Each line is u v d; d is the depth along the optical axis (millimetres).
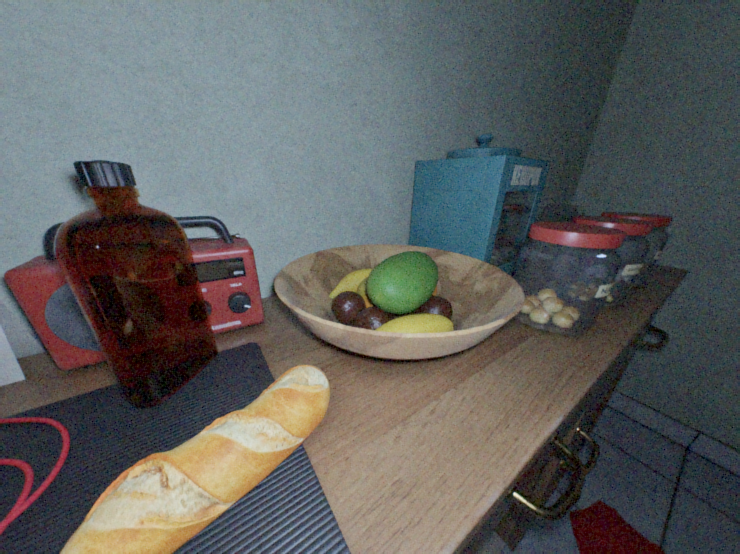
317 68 412
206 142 364
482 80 621
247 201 419
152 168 341
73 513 160
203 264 307
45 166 291
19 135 274
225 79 353
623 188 1042
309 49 397
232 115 370
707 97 838
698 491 903
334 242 539
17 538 149
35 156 284
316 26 392
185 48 321
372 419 232
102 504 130
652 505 860
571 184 1121
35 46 262
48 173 294
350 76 445
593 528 780
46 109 278
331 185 492
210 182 382
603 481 927
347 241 557
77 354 275
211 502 147
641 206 1010
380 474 188
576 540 769
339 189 505
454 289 404
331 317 353
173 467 143
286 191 449
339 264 450
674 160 920
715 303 911
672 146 917
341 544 148
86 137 300
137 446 201
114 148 316
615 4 838
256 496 170
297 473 184
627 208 1044
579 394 264
